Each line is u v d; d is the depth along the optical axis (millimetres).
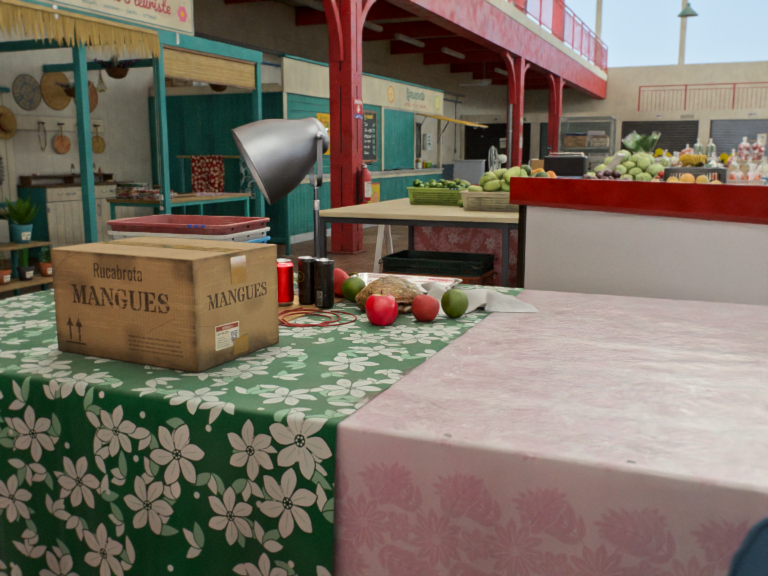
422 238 5952
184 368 1472
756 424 1190
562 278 3155
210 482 1292
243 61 7815
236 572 1293
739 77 27774
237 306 1554
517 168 4493
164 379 1425
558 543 1079
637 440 1125
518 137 17068
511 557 1111
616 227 2893
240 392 1346
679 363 1537
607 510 1045
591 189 2954
